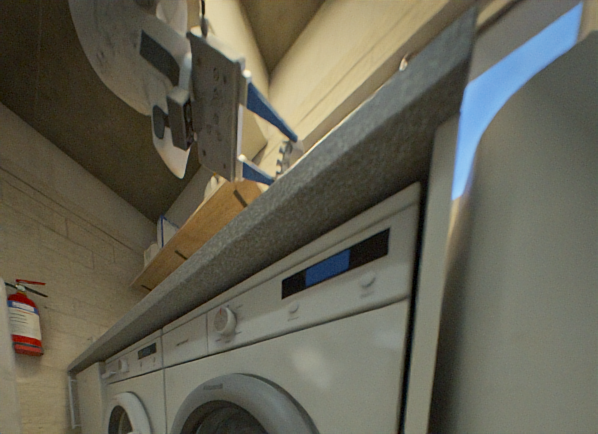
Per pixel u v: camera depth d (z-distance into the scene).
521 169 0.152
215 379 0.365
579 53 0.131
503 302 0.167
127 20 0.262
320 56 0.757
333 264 0.254
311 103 0.791
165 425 0.598
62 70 0.890
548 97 0.140
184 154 0.350
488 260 0.173
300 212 0.246
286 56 0.839
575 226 0.140
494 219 0.167
